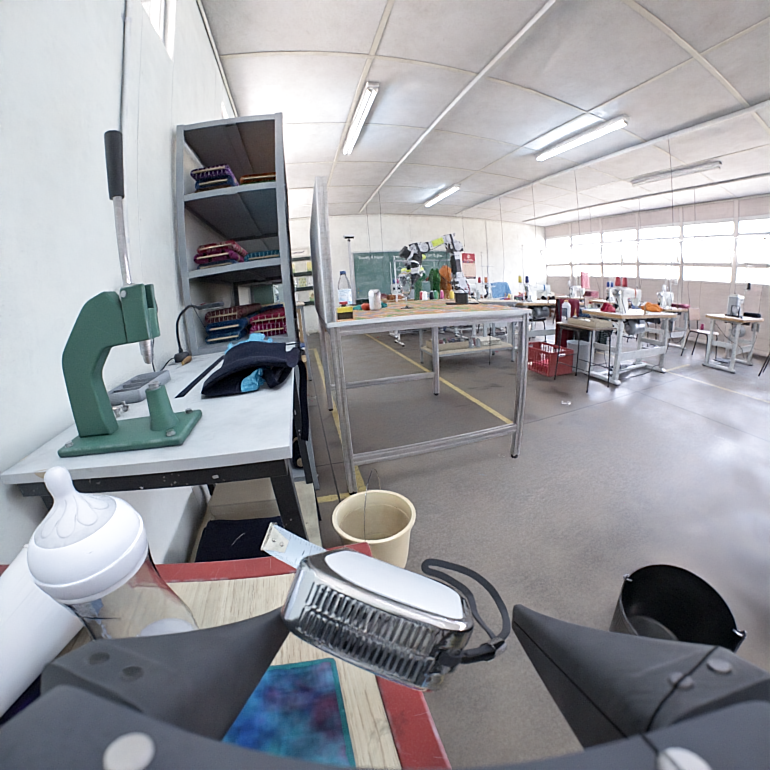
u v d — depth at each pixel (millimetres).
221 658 54
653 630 605
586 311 2963
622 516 1127
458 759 428
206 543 787
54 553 89
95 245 581
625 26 1102
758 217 3057
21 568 120
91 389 363
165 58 781
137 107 672
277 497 446
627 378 2954
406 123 2898
